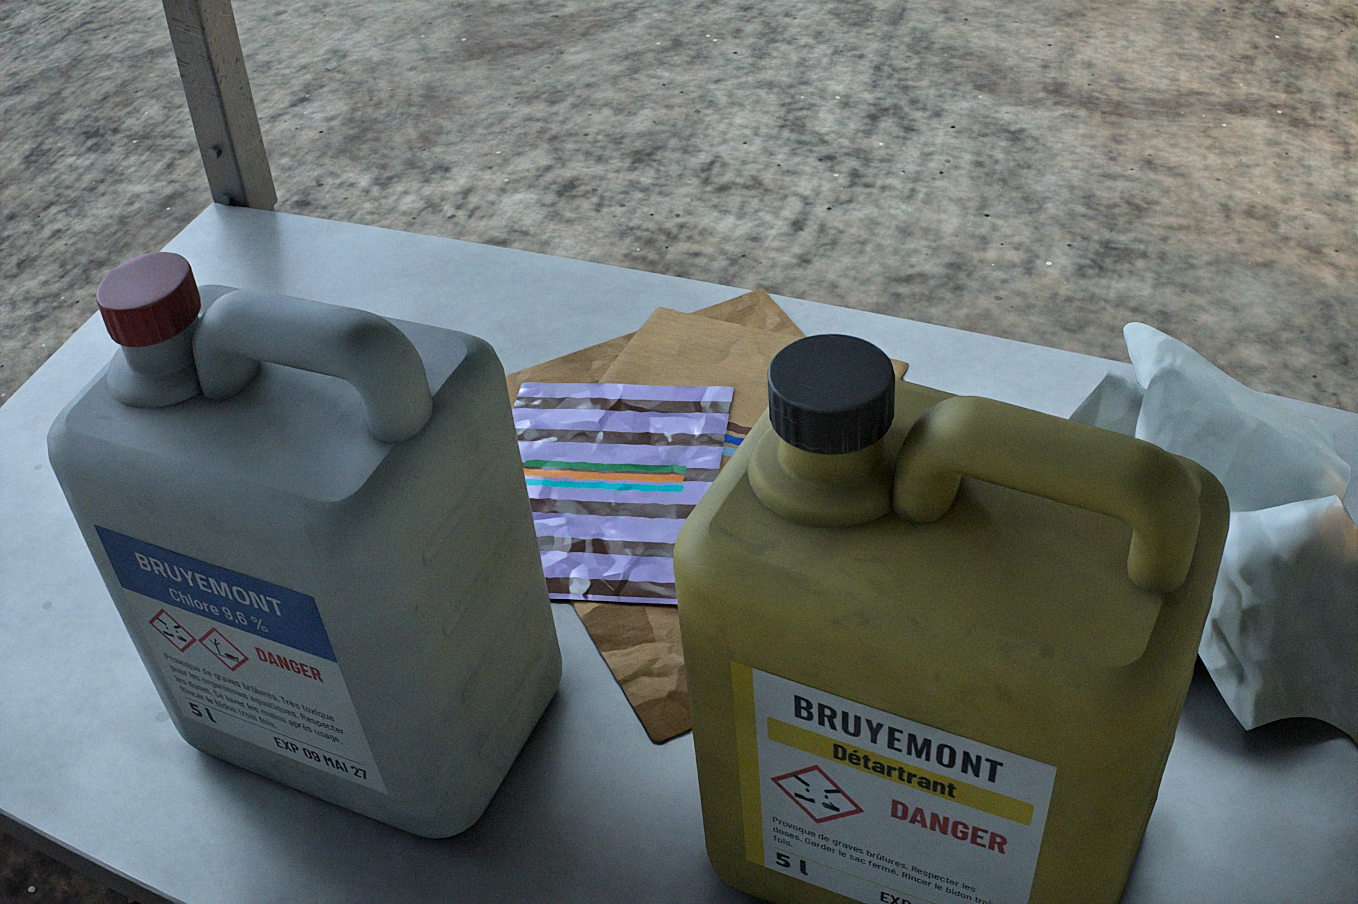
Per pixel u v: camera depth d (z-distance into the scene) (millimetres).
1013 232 1495
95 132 1853
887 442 549
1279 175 1560
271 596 591
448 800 669
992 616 491
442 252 1082
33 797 721
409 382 572
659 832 692
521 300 1027
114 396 617
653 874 674
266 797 719
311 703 639
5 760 741
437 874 680
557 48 1891
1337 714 693
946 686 493
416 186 1648
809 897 627
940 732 509
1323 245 1453
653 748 731
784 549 522
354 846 694
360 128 1769
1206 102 1693
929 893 580
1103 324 1371
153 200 1688
